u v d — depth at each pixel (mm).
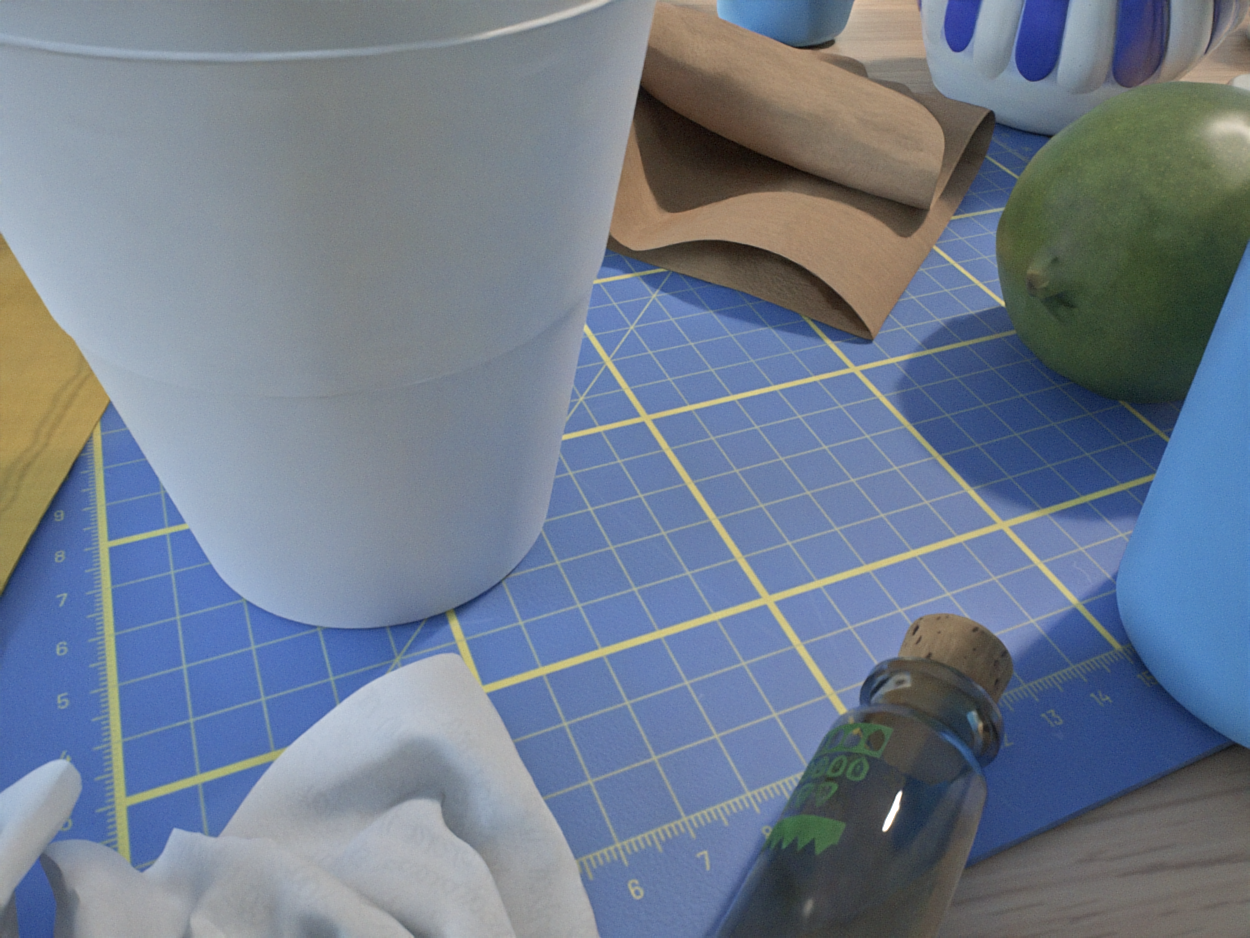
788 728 144
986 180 282
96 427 182
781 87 239
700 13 243
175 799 130
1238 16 279
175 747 135
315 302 99
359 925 102
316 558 136
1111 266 173
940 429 197
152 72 79
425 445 122
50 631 148
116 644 147
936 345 219
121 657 146
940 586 166
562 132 100
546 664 150
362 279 99
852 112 238
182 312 100
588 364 206
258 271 95
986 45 285
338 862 122
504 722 142
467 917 106
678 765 138
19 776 131
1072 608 164
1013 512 181
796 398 202
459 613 156
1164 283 169
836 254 223
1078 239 177
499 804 122
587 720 143
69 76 80
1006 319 229
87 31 77
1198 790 144
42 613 151
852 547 172
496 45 87
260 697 142
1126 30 268
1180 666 144
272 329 101
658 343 213
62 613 151
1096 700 151
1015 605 164
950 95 316
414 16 81
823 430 195
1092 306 178
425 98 86
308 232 93
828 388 205
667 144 263
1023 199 189
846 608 161
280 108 82
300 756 129
